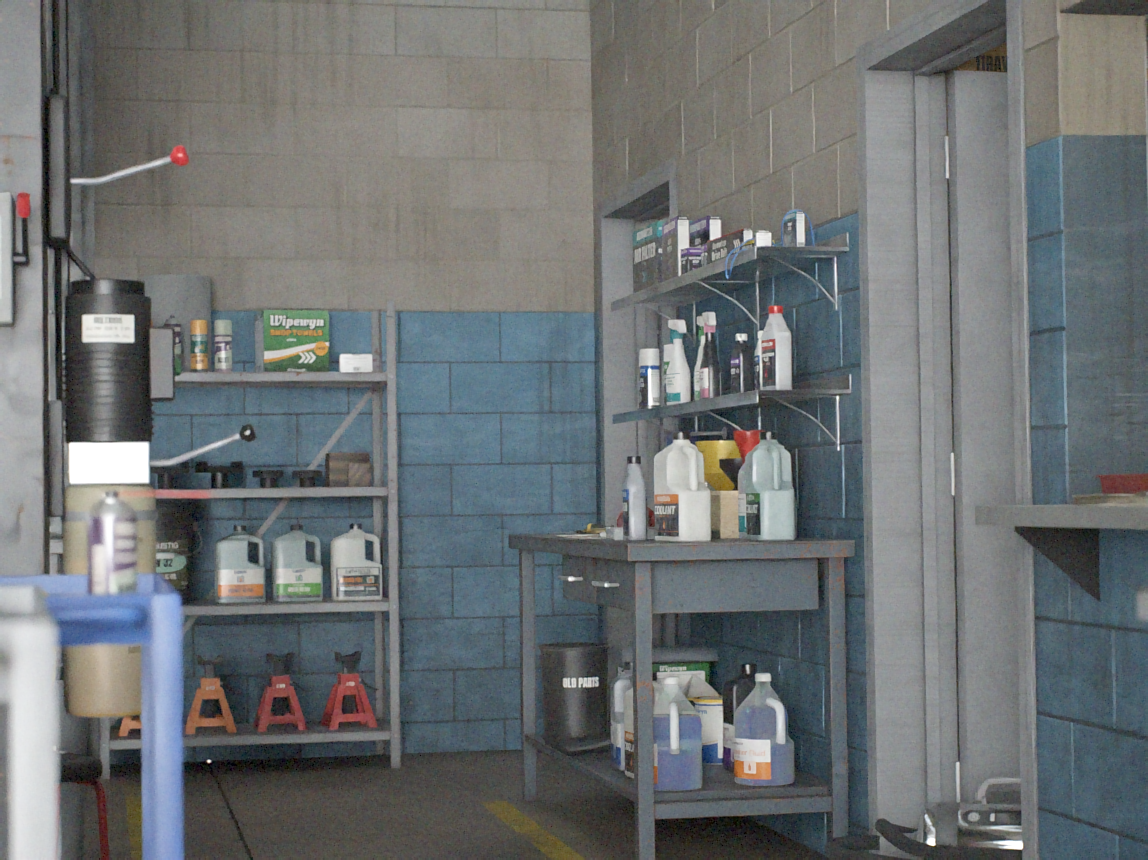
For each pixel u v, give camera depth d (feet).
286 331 27.709
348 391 28.999
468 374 29.311
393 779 26.347
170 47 28.653
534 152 29.581
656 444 29.086
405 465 29.121
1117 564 14.508
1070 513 13.626
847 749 19.775
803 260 20.324
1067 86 15.347
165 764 9.203
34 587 8.358
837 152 19.928
